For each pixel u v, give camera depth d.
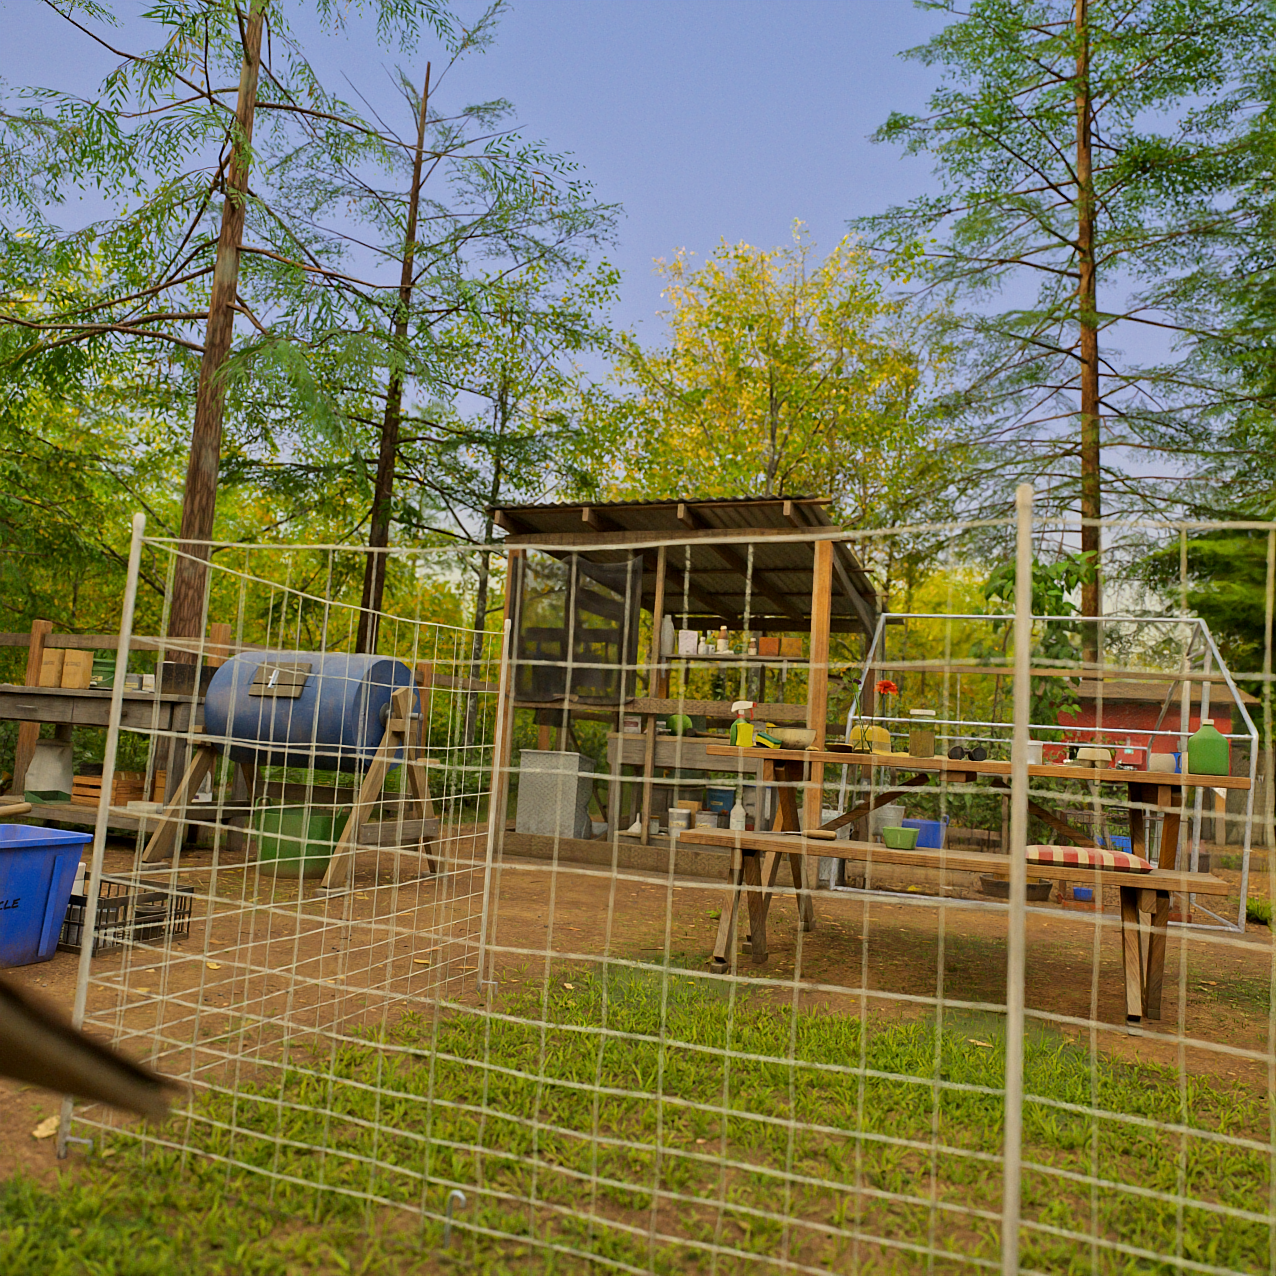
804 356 11.443
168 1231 1.402
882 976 3.370
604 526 6.294
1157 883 2.853
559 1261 1.390
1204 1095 2.305
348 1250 1.383
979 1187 1.716
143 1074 0.539
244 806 5.277
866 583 7.542
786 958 3.568
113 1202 1.474
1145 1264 1.485
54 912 2.855
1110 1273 1.393
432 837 4.920
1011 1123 1.127
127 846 5.413
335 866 4.299
